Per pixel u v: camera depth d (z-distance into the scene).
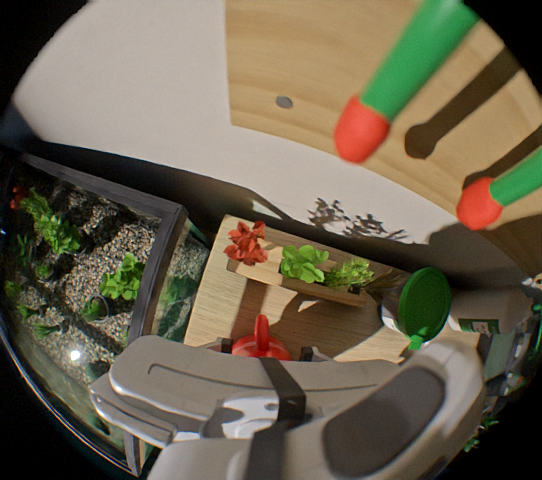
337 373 0.119
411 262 0.310
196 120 0.141
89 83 0.094
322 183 0.183
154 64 0.086
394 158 0.100
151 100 0.122
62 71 0.066
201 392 0.086
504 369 0.222
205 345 0.154
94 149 0.232
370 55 0.051
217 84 0.103
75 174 0.178
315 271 0.154
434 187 0.106
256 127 0.114
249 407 0.074
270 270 0.233
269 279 0.231
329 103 0.082
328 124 0.096
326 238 0.330
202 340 0.238
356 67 0.059
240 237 0.151
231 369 0.114
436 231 0.185
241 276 0.263
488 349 0.219
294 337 0.251
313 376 0.115
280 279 0.232
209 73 0.094
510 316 0.134
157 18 0.051
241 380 0.103
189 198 0.343
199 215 0.439
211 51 0.078
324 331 0.256
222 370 0.111
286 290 0.265
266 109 0.098
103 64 0.077
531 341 0.319
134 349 0.103
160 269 0.172
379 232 0.242
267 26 0.050
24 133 0.184
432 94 0.053
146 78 0.099
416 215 0.174
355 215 0.222
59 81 0.077
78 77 0.082
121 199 0.185
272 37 0.055
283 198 0.239
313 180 0.183
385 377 0.107
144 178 0.307
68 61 0.058
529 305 0.106
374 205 0.187
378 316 0.267
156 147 0.196
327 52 0.057
